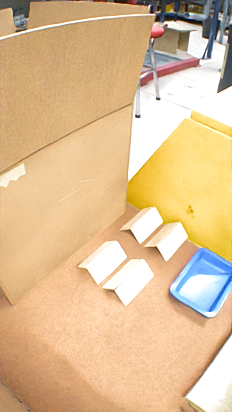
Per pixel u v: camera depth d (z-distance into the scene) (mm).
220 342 529
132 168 1112
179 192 671
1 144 337
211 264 658
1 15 566
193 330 549
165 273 645
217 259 643
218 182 578
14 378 453
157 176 690
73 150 477
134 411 429
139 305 587
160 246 660
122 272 624
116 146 575
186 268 621
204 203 637
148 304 589
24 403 412
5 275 492
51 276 622
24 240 491
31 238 505
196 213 671
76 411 422
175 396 450
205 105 536
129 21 355
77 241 646
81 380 467
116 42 371
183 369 489
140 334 541
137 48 419
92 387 459
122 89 473
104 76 410
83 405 432
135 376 479
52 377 465
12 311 554
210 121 510
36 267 564
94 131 495
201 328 552
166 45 2447
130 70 450
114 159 595
